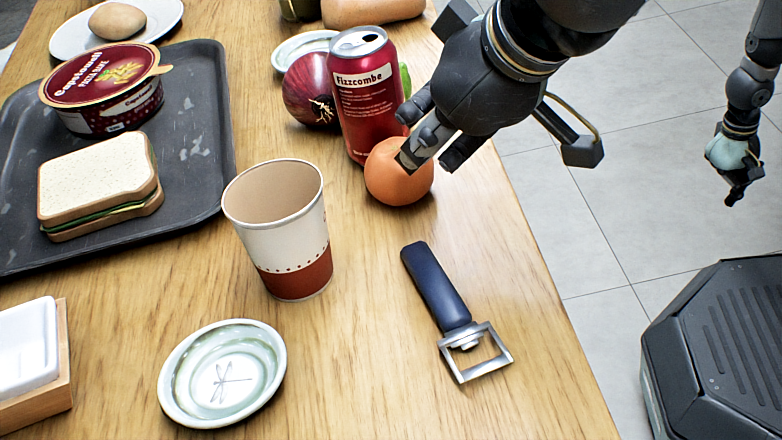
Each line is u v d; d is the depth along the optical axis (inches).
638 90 96.74
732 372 52.21
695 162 84.63
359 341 23.29
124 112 33.97
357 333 23.55
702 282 58.74
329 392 22.05
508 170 89.31
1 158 34.41
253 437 21.35
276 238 22.87
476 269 24.71
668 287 72.07
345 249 26.52
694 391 51.92
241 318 24.90
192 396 22.35
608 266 75.38
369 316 23.99
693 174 83.22
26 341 24.37
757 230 75.49
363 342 23.24
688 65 98.95
